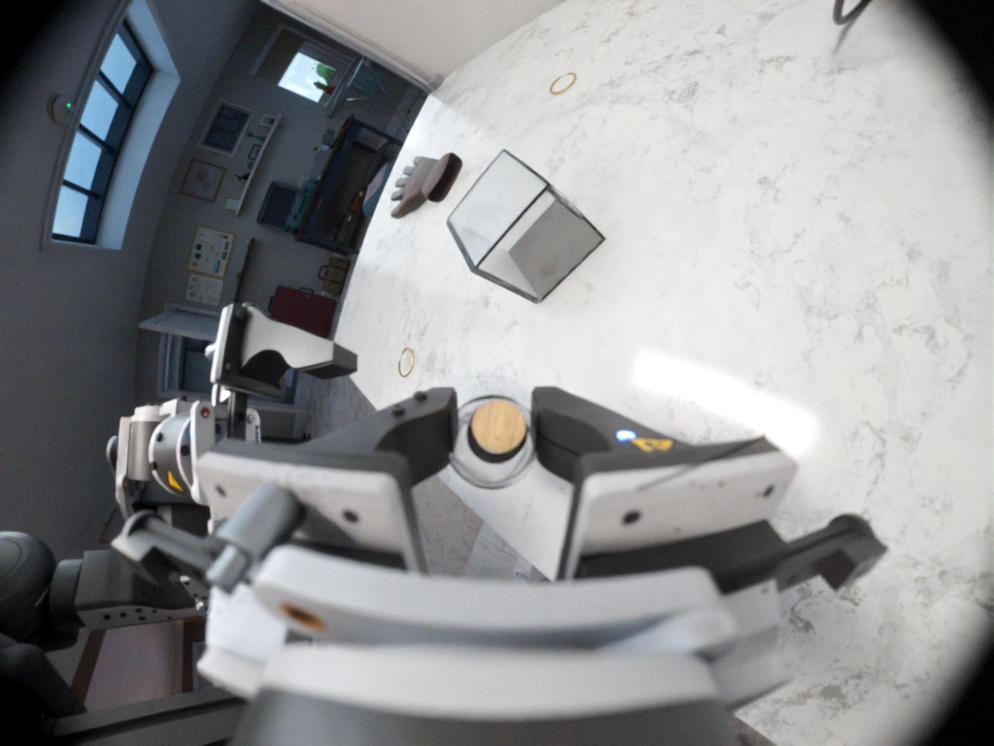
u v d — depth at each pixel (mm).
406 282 443
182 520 163
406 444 85
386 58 471
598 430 75
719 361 148
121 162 1132
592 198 225
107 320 1426
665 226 178
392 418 85
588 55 236
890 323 75
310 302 3152
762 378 128
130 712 69
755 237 132
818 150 95
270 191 2578
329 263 3198
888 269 75
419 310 399
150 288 2075
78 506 1068
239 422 133
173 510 161
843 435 91
